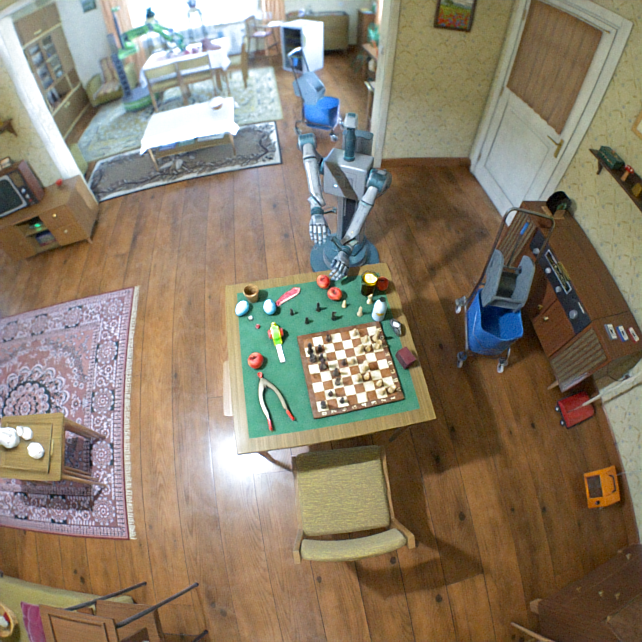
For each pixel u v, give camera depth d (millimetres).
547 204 2034
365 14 4125
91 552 1631
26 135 2031
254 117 3911
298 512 1502
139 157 3571
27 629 890
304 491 1524
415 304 2555
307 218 2977
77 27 3608
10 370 2222
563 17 1403
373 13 4140
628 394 1781
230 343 1568
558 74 1718
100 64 4227
